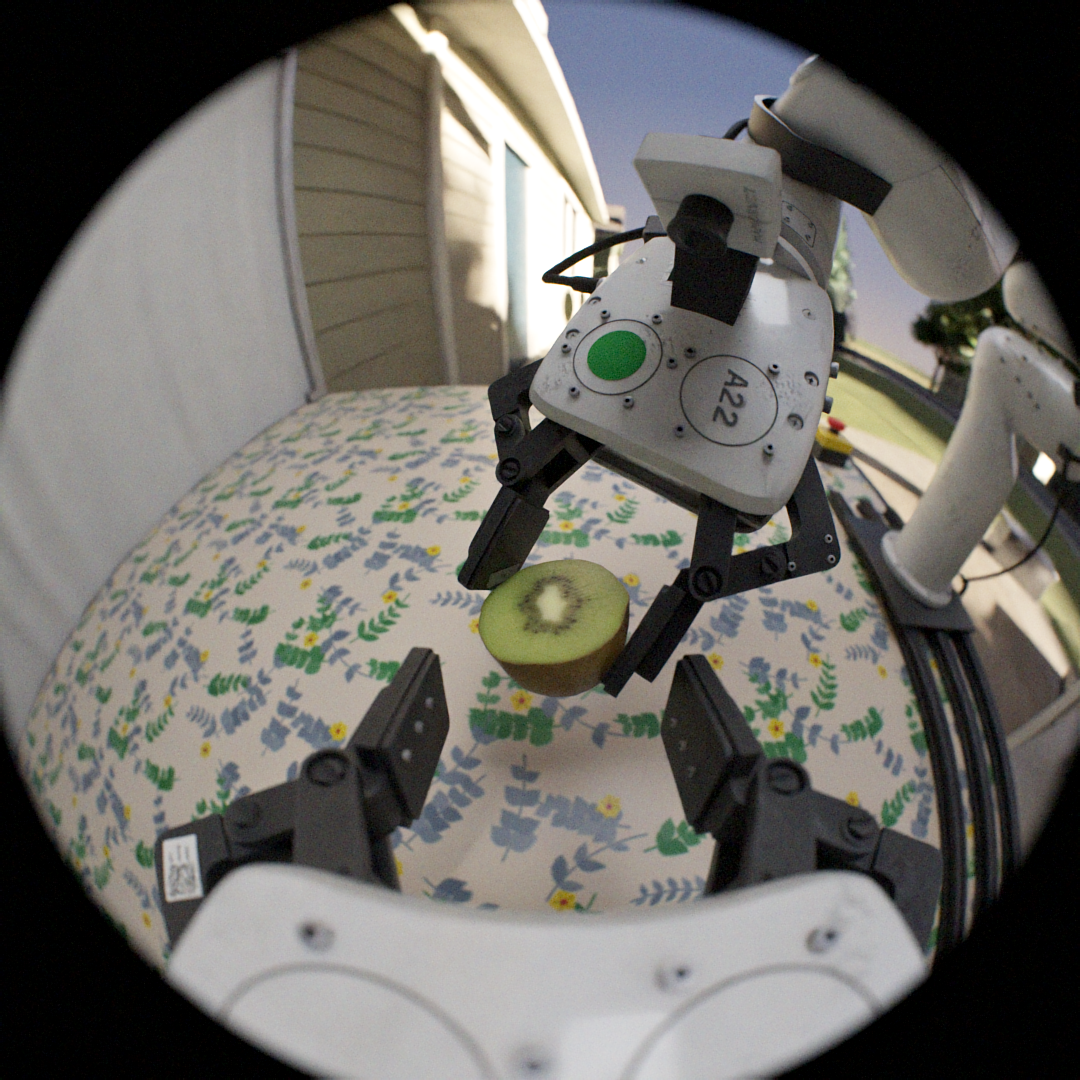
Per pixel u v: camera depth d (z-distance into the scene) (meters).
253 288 0.457
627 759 0.204
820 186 0.062
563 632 0.108
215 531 0.374
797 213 0.070
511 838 0.168
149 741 0.160
